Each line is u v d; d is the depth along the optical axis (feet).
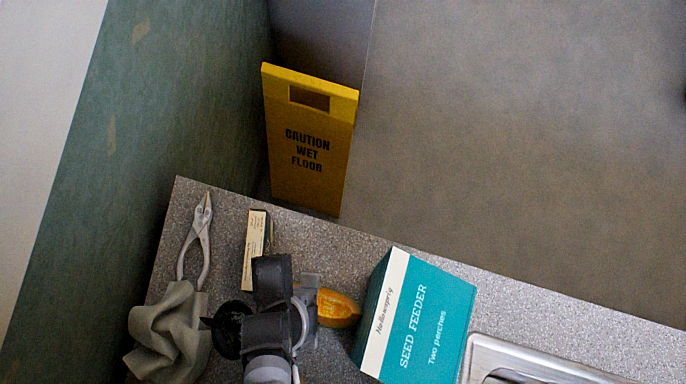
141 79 2.359
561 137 6.182
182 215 2.761
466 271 2.783
